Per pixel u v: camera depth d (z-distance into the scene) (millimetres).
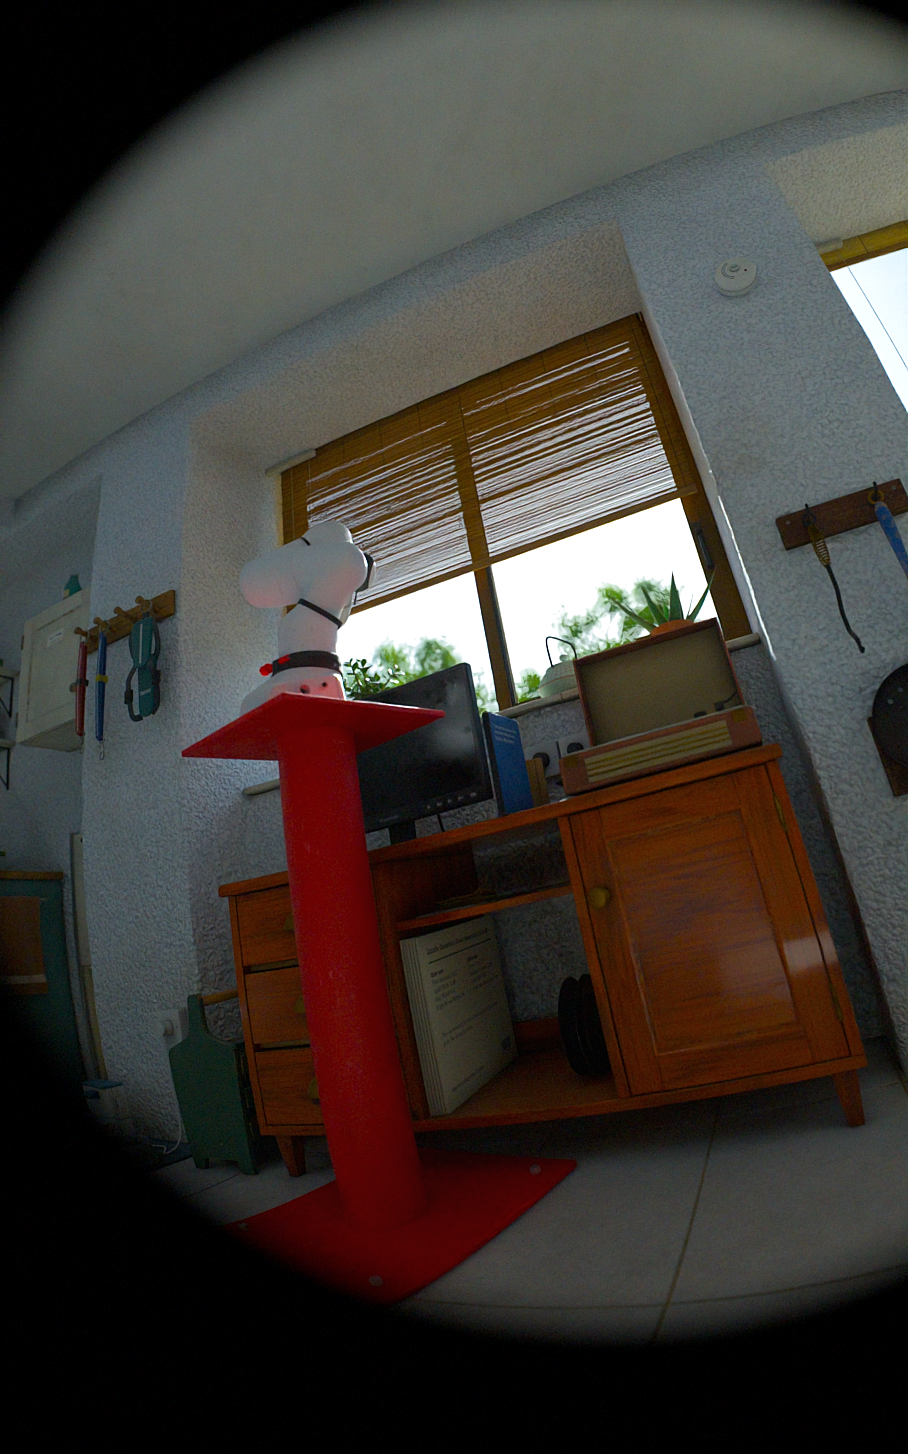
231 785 1688
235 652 1860
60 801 1963
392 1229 783
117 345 1732
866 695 1144
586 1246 694
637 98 1469
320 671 1096
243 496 2098
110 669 1716
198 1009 1176
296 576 1157
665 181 1631
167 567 1753
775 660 1229
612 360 1987
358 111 1334
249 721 941
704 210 1563
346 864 986
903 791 1063
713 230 1536
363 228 1643
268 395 1922
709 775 1006
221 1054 1136
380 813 1372
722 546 1787
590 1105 928
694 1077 903
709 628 1450
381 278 1814
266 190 1454
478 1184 907
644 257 1569
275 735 1038
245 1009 1129
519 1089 1064
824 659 1182
